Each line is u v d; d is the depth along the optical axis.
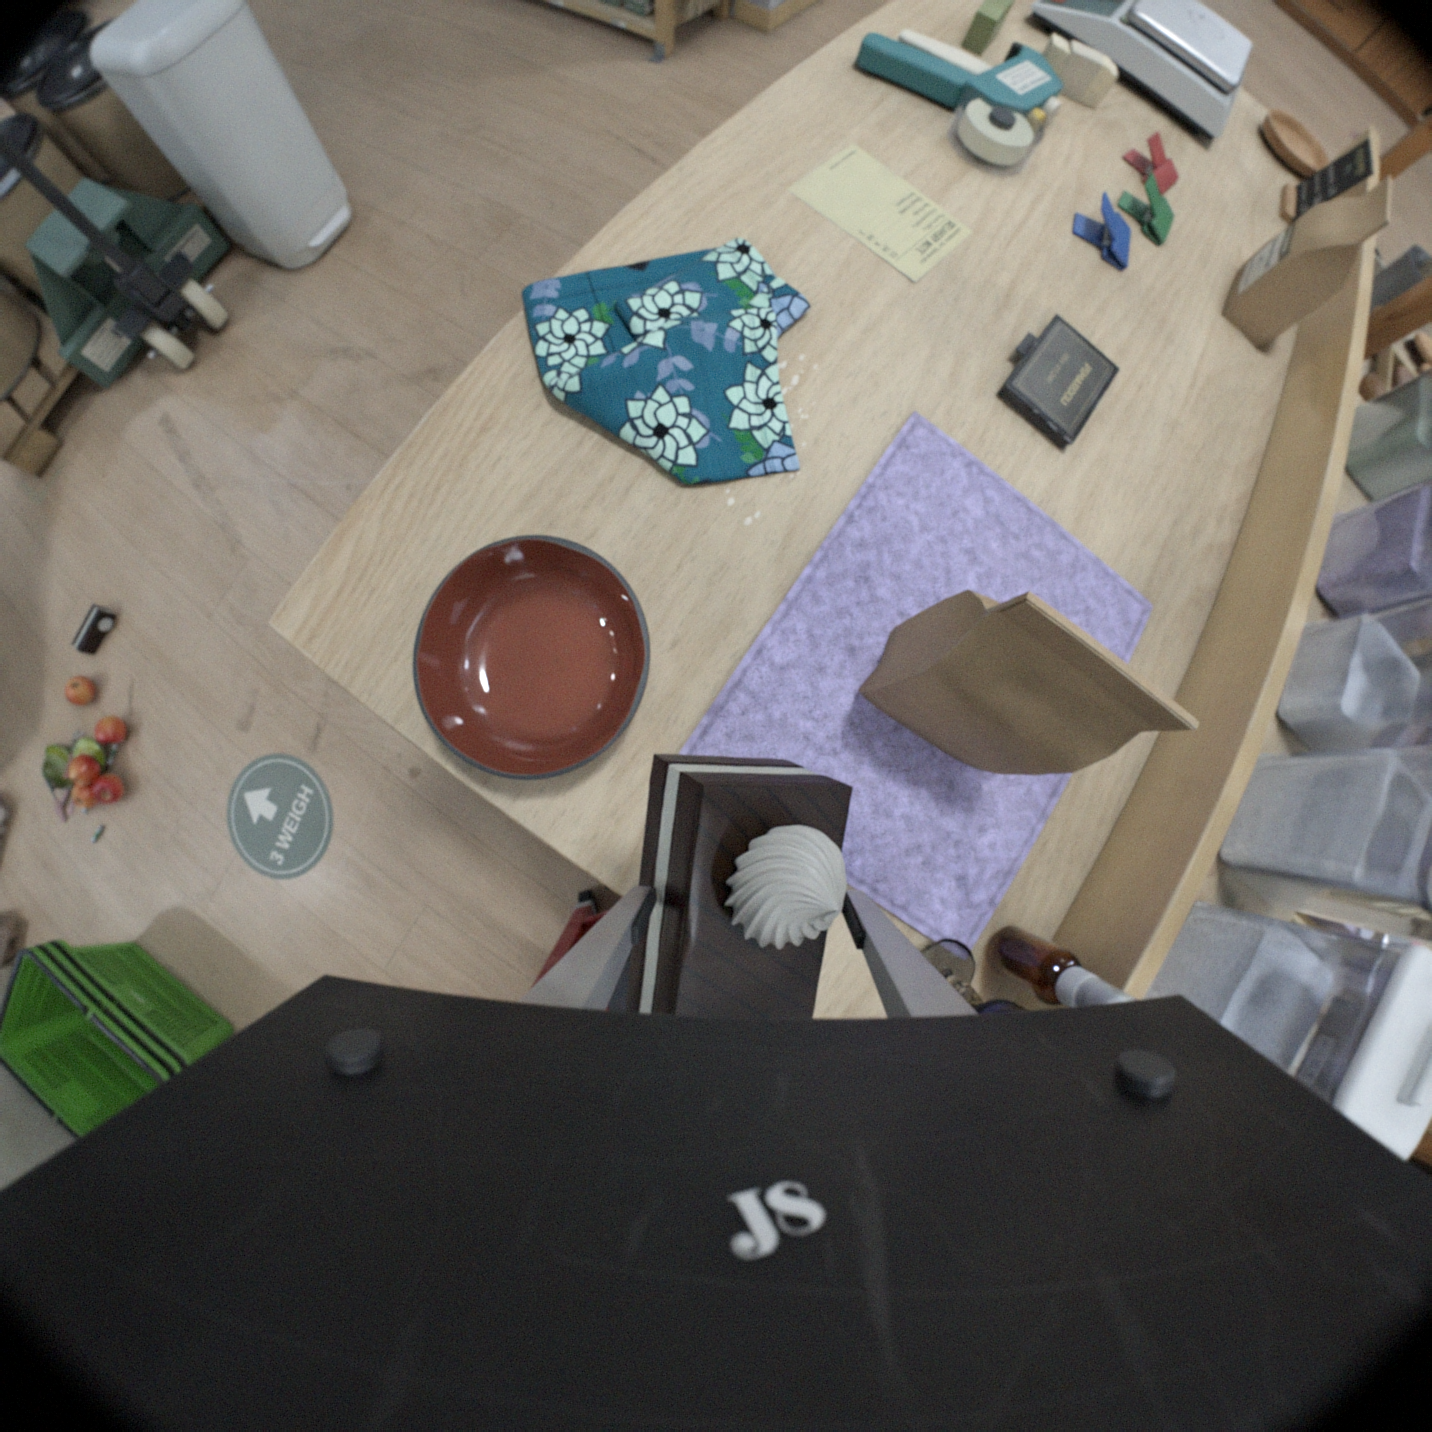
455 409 0.418
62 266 0.819
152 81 0.692
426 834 1.221
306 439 1.279
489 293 1.350
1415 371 0.646
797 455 0.435
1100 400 0.448
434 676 0.362
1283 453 0.449
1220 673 0.404
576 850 0.395
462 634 0.385
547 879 1.233
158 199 1.036
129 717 1.179
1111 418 0.464
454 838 1.225
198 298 1.145
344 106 1.384
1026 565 0.437
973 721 0.313
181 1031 0.991
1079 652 0.239
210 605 1.223
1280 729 0.424
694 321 0.408
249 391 1.277
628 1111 0.051
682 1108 0.051
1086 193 0.495
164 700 1.192
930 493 0.436
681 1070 0.058
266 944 1.163
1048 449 0.454
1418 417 0.378
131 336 1.063
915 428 0.441
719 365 0.417
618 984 0.919
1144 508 0.458
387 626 0.399
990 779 0.418
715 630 0.417
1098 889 0.402
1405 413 0.396
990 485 0.441
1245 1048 0.051
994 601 0.298
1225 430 0.477
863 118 0.480
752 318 0.421
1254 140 0.549
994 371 0.458
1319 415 0.418
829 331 0.448
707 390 0.417
